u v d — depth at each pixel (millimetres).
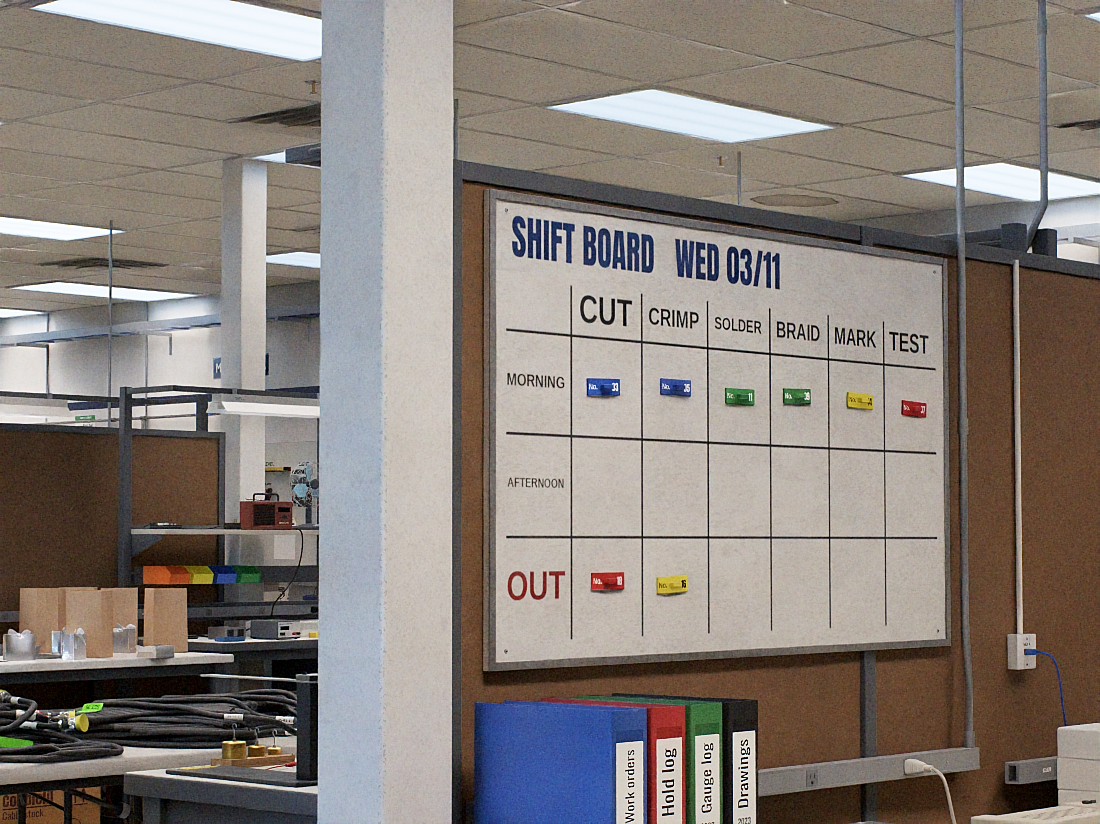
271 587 16238
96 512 10260
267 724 6944
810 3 7784
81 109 9679
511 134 10275
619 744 3471
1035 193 11959
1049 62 8742
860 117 9869
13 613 9857
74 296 17004
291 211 12626
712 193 12012
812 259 4406
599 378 3960
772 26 8130
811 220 4417
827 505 4410
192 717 6659
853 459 4475
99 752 6227
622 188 4035
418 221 3601
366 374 3562
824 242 4428
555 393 3886
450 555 3623
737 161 10728
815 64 8776
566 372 3908
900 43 8408
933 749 4651
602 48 8490
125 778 4191
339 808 3564
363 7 3600
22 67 8824
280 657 9953
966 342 4789
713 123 9961
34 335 17782
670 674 4088
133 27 8085
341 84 3627
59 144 10527
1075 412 5082
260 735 6853
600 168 11209
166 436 10542
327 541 3606
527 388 3839
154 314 17243
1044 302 5009
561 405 3896
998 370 4871
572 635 3894
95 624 9203
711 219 4216
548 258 3886
